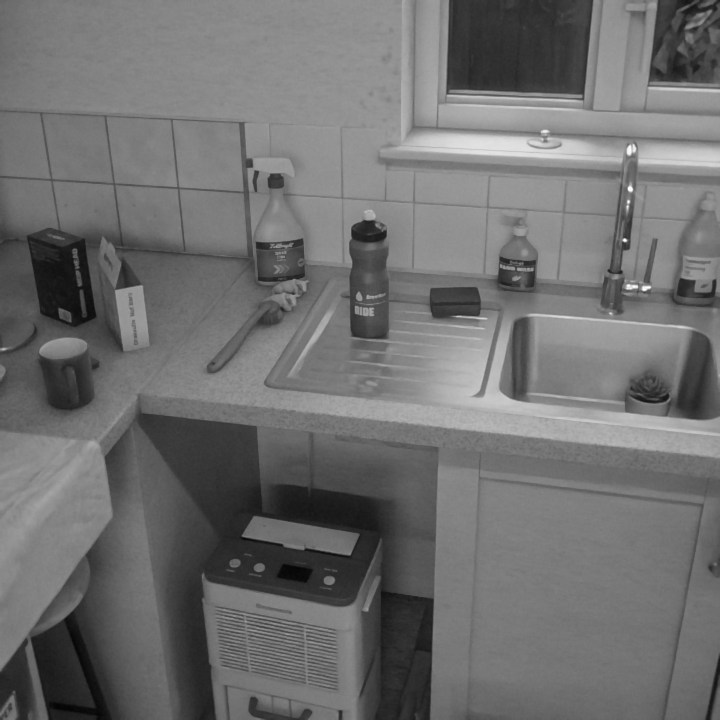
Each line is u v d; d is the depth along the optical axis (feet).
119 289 5.786
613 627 5.714
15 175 7.375
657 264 6.579
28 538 4.471
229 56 6.617
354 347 6.011
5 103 7.153
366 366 5.796
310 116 6.682
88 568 5.788
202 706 7.318
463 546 5.657
